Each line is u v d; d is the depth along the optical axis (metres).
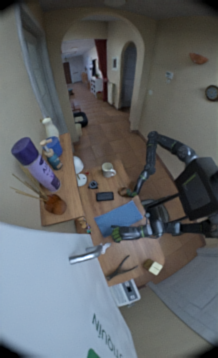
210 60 0.334
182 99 0.973
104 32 1.269
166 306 0.399
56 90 1.041
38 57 0.499
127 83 2.566
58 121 1.395
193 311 0.225
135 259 0.538
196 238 1.198
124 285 0.608
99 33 1.280
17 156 0.175
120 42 1.257
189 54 0.450
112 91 2.671
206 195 0.353
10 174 0.204
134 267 0.502
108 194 0.755
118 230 0.462
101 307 0.081
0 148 0.171
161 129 1.623
